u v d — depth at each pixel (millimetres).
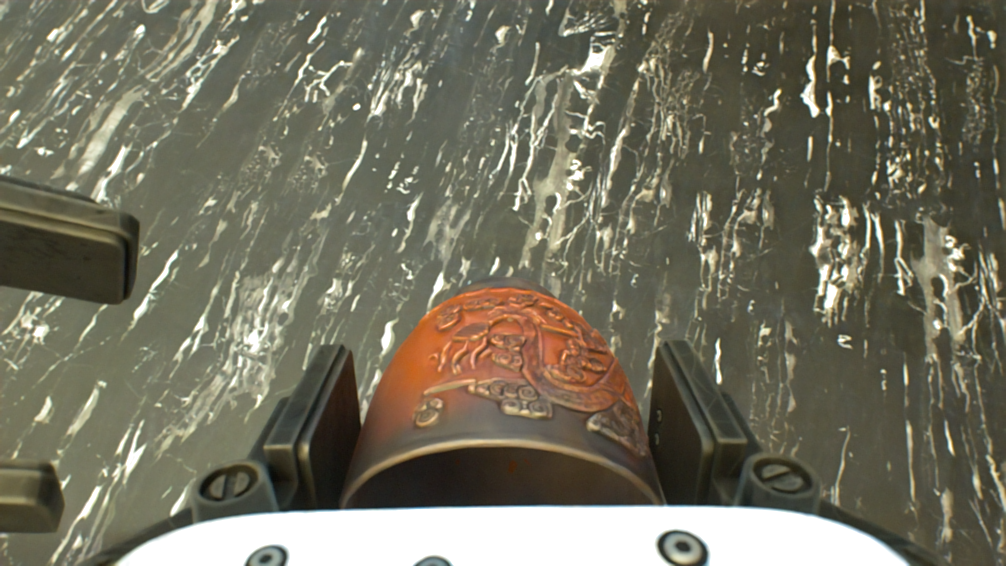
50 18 567
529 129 509
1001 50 553
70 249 126
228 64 542
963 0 583
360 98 524
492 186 482
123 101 521
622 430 132
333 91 528
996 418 399
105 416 397
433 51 551
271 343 420
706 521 77
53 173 486
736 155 498
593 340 153
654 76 538
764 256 454
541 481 186
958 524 369
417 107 520
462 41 557
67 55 545
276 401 402
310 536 76
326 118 514
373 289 440
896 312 433
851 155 498
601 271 447
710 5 580
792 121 514
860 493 377
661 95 527
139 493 375
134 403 401
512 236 461
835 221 468
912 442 391
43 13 570
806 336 425
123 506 372
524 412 123
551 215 470
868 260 453
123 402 401
